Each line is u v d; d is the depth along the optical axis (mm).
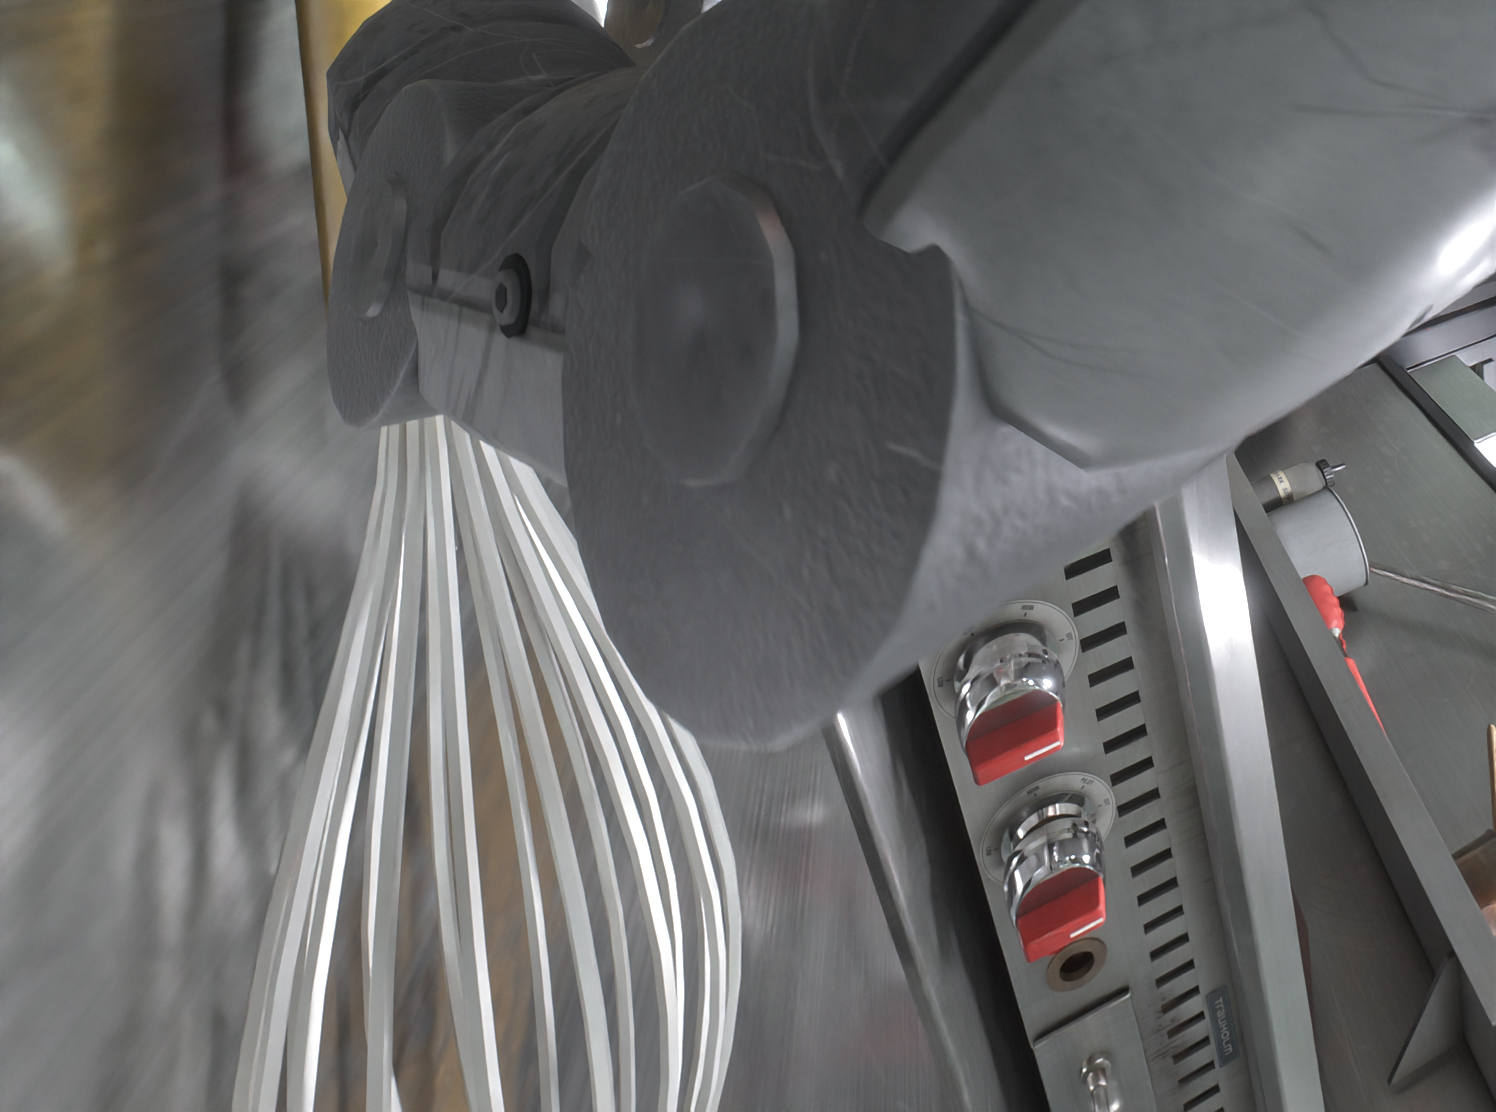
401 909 121
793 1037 238
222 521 108
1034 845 439
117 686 92
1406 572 1205
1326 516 1253
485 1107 87
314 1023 88
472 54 59
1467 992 778
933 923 425
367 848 113
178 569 101
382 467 116
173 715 97
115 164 104
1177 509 395
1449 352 1864
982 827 453
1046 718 399
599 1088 92
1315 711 1097
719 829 121
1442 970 778
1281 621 1173
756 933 230
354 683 105
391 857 94
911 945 385
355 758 99
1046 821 456
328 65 125
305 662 115
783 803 268
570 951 155
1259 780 472
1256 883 471
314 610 118
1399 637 1206
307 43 127
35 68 98
